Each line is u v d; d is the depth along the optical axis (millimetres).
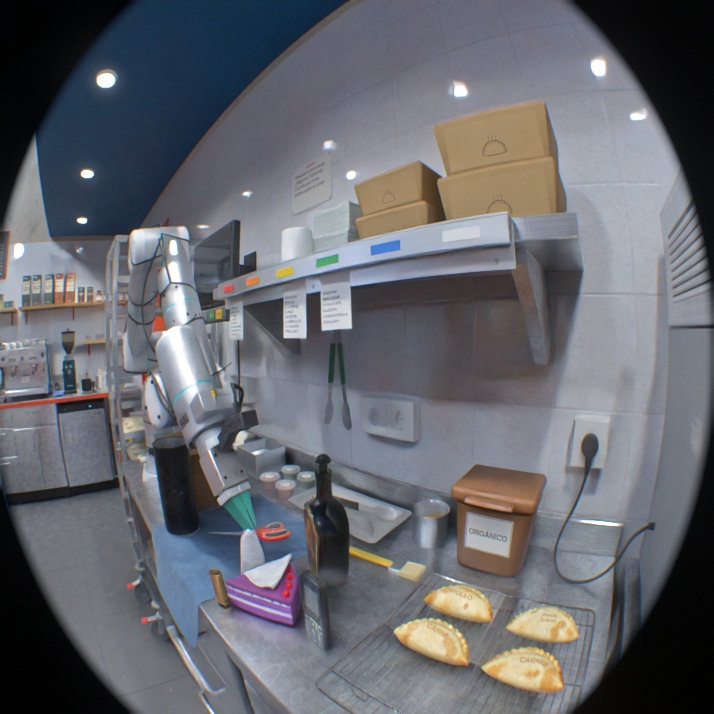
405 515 818
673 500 274
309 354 1140
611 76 414
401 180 614
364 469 998
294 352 1143
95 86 955
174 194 2192
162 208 2439
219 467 549
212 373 743
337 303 641
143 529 1154
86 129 1235
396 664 392
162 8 727
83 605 1176
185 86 1276
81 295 2778
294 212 1158
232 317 929
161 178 2214
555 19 470
